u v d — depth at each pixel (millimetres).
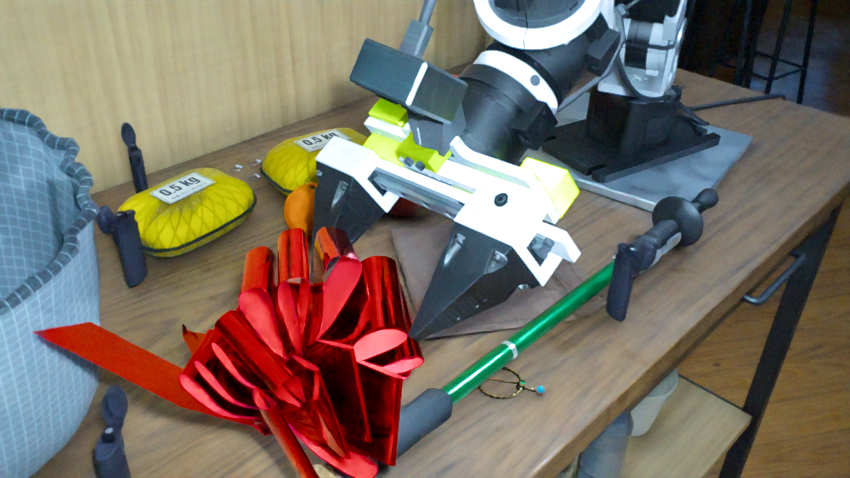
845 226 2281
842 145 1007
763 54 2917
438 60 1180
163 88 858
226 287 706
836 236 2231
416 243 767
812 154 981
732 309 895
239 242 769
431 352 640
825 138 1023
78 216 471
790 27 3930
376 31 1061
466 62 1232
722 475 1409
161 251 717
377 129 483
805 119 1075
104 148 835
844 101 3109
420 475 532
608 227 816
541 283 401
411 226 804
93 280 499
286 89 986
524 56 448
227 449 546
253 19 908
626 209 849
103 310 672
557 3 400
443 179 430
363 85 380
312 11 967
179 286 704
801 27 3936
